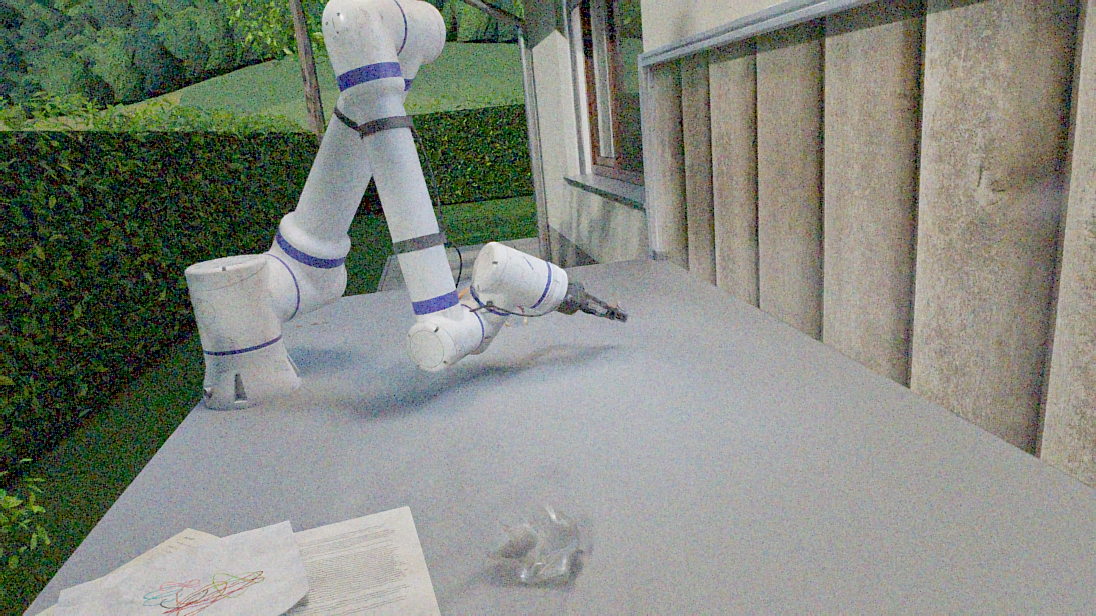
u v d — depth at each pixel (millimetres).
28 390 3071
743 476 957
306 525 946
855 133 1227
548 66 5257
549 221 6251
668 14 2623
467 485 1011
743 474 962
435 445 1151
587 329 1694
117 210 4178
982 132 940
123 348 4027
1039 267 877
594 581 772
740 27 1539
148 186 4682
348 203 1462
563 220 5524
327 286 1573
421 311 1267
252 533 933
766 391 1228
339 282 1625
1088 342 820
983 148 942
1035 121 852
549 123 5556
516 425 1196
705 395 1238
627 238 3668
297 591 787
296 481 1074
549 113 5494
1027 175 876
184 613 776
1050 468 892
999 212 930
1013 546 751
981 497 847
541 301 1368
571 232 5250
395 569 829
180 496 1062
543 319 1818
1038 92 841
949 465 927
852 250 1287
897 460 954
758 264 1687
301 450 1182
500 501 958
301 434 1248
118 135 4375
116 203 4177
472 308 1343
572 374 1407
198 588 819
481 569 814
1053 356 874
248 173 7272
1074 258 824
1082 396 838
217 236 6003
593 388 1323
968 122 962
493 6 5734
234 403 1397
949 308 1053
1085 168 793
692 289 1963
